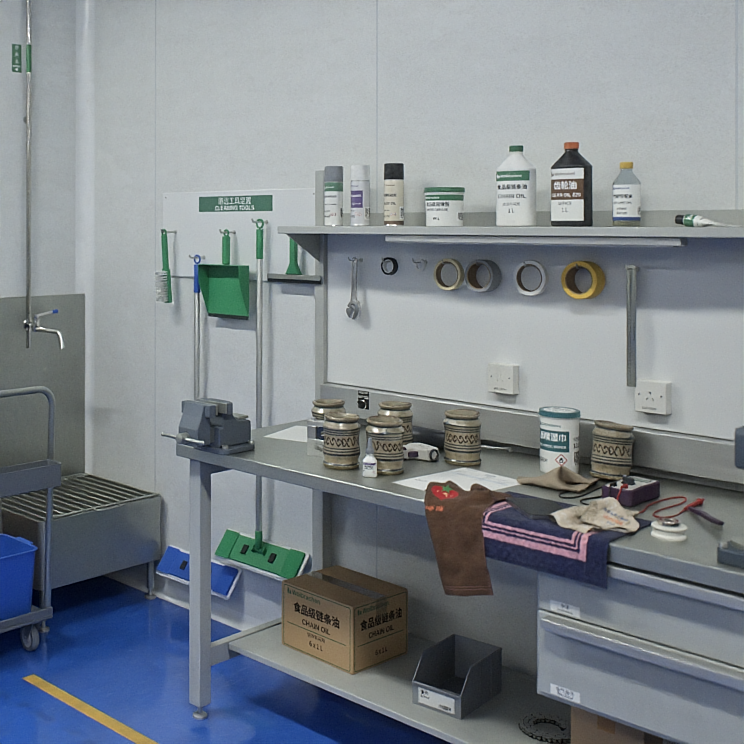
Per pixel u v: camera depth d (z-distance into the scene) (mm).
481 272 3296
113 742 3173
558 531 2381
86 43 4824
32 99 4649
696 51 2838
